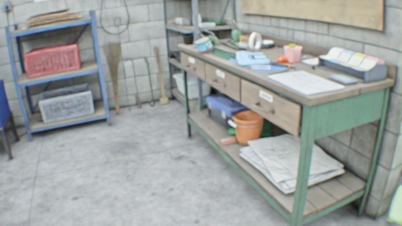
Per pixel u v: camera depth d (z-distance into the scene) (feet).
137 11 10.892
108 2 10.381
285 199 4.883
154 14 11.174
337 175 5.364
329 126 3.954
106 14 10.506
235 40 8.148
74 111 9.826
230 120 6.855
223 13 9.394
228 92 5.751
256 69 4.996
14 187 6.783
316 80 4.171
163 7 10.990
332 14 5.085
